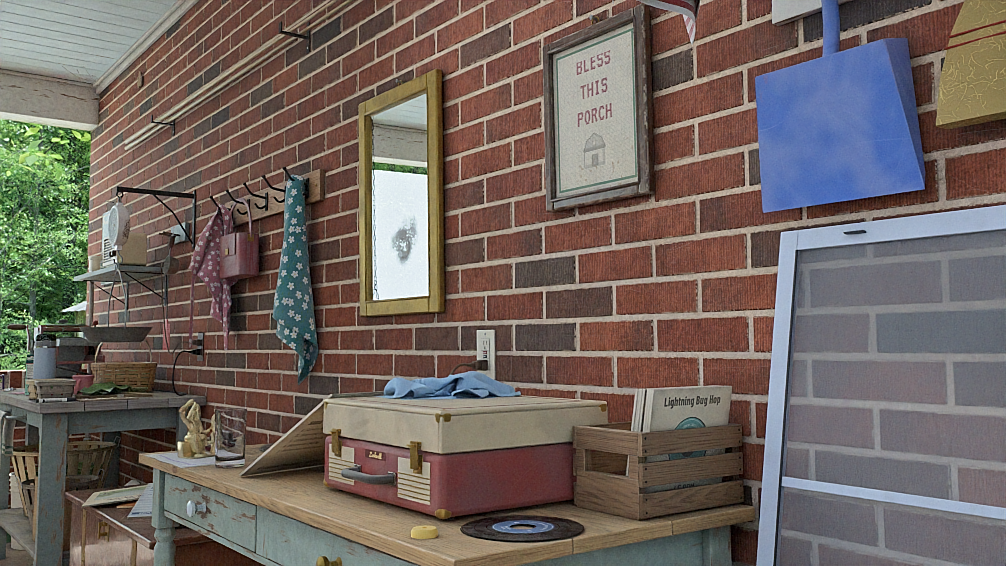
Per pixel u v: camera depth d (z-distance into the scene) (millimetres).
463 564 1101
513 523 1295
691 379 1577
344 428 1565
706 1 1589
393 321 2435
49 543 3299
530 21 1991
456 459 1331
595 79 1784
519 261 1994
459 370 2163
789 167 1372
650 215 1671
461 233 2179
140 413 3548
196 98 3859
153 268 3999
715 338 1538
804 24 1421
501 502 1374
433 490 1327
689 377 1581
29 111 5075
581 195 1794
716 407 1440
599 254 1780
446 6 2274
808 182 1351
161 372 4112
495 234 2071
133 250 3975
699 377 1566
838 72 1283
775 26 1464
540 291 1928
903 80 1232
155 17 4214
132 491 3004
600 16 1806
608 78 1754
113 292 4868
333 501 1507
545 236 1919
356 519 1350
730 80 1535
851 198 1301
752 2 1505
